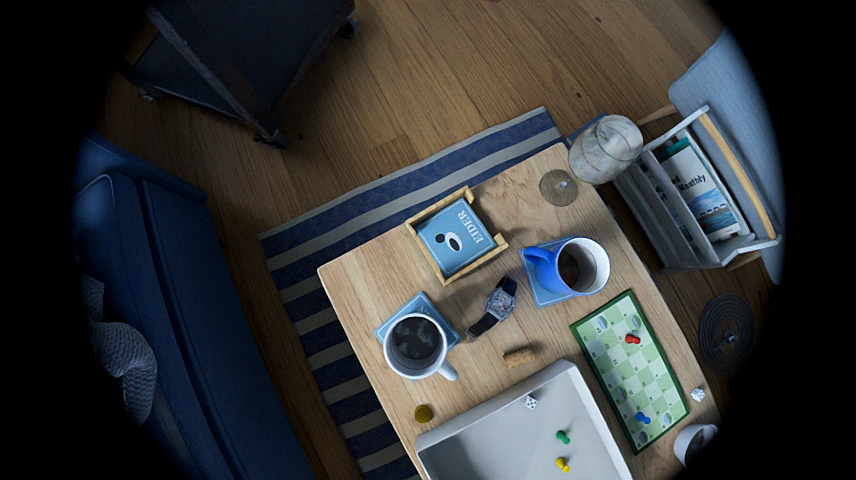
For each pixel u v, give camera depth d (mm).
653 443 446
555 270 416
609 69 1146
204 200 922
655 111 1012
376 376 474
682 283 955
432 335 479
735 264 921
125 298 506
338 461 831
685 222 777
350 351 901
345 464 829
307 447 838
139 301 517
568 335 490
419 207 1005
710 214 814
